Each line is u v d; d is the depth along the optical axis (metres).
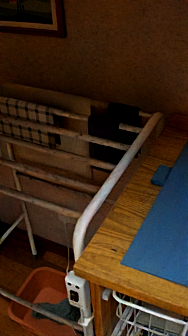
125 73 1.077
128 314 0.982
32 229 1.802
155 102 1.090
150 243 0.715
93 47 1.072
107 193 0.771
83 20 1.032
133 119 1.013
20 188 1.519
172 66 0.997
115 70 1.086
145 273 0.669
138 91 1.094
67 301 1.498
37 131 1.095
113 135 0.973
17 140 0.923
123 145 0.887
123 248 0.716
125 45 1.023
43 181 1.418
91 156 1.053
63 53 1.130
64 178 0.805
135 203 0.806
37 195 1.619
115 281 0.659
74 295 0.774
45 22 1.080
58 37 1.103
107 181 0.787
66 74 1.173
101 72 1.112
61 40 1.105
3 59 1.251
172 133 0.998
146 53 1.009
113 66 1.081
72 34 1.076
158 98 1.078
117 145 0.891
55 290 1.649
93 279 0.682
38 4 1.052
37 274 1.603
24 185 1.619
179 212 0.773
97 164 0.843
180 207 0.784
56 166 1.266
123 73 1.080
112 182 0.789
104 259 0.698
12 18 1.122
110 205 1.444
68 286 0.773
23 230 1.839
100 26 1.020
